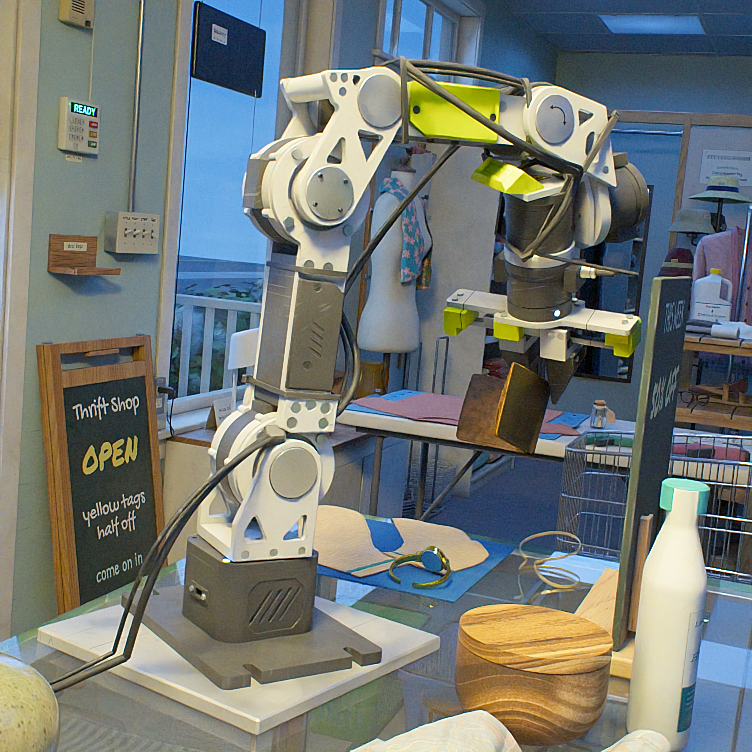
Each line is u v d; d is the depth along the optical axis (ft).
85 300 10.272
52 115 9.524
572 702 2.281
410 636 2.819
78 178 9.957
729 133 21.745
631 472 2.744
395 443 14.020
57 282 9.860
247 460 2.587
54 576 10.361
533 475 20.853
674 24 22.027
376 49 15.806
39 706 1.788
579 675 2.279
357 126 2.556
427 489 17.816
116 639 2.428
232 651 2.541
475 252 18.160
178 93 11.216
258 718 2.279
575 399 26.768
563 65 26.246
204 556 2.648
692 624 2.336
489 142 2.766
